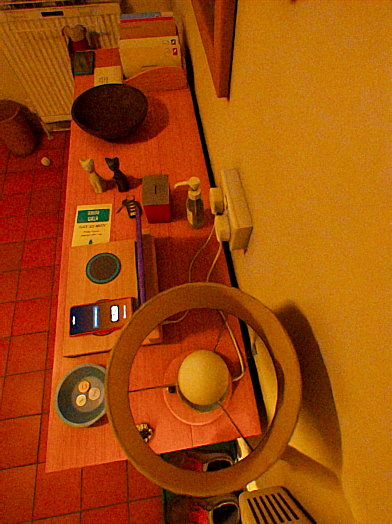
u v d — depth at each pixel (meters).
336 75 0.204
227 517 1.062
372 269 0.193
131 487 1.164
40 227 1.723
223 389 0.291
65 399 0.575
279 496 0.463
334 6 0.195
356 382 0.233
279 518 0.390
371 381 0.212
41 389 1.326
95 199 0.817
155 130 0.944
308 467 0.378
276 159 0.341
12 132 1.802
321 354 0.291
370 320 0.203
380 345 0.196
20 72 1.609
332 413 0.284
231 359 0.623
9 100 1.811
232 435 0.560
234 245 0.542
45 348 1.408
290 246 0.335
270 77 0.325
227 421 0.571
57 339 0.641
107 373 0.257
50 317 1.480
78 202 0.812
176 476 0.285
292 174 0.301
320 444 0.326
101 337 0.624
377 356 0.201
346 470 0.271
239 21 0.410
